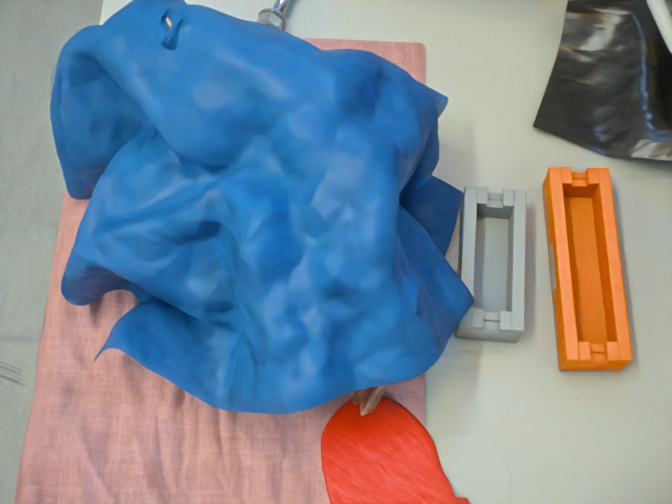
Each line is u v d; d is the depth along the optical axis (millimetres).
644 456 625
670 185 701
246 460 621
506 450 626
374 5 762
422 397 637
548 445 627
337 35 751
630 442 628
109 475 616
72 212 687
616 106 715
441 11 760
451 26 755
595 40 734
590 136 714
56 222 1684
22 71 1804
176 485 614
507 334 640
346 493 610
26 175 1719
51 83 1794
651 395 640
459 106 726
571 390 641
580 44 738
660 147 686
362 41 747
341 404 635
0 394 1564
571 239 680
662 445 627
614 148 706
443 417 634
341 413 630
